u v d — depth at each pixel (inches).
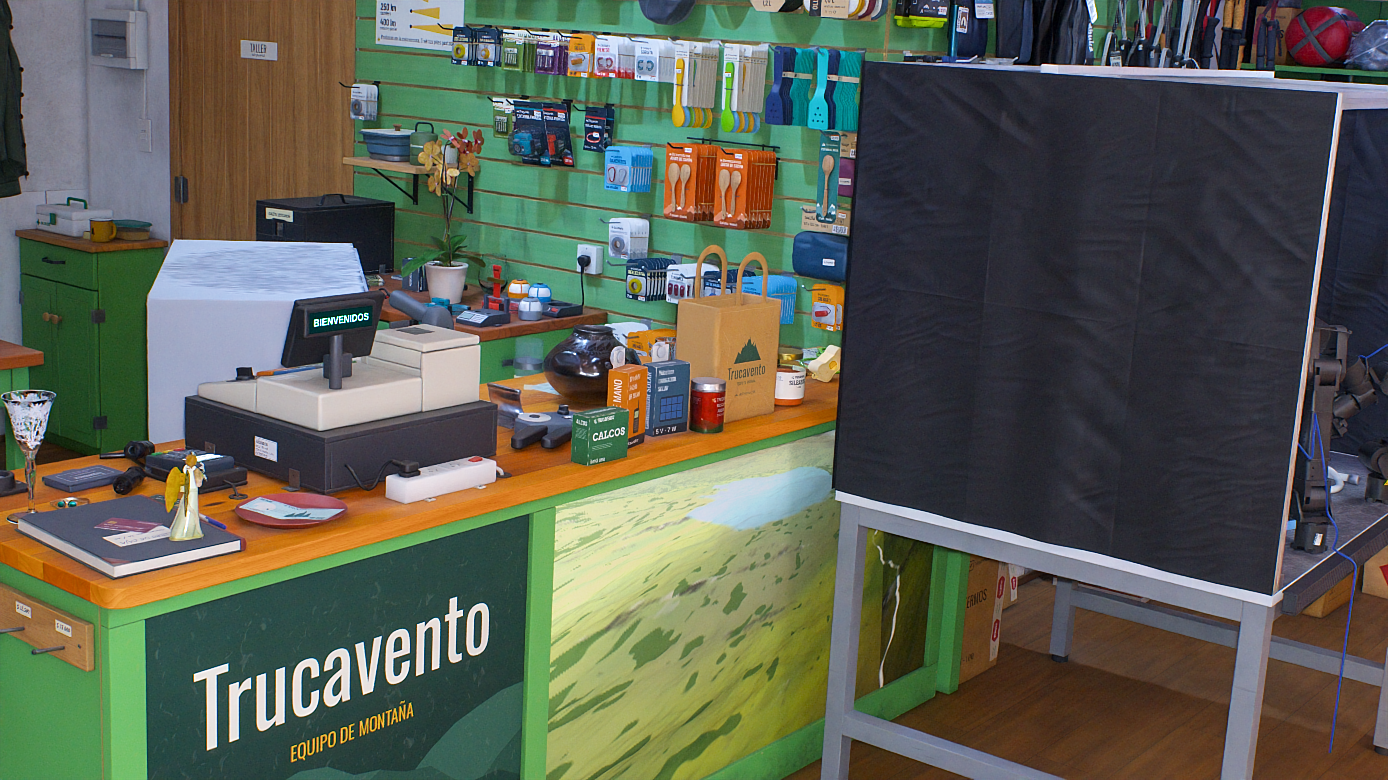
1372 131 163.24
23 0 245.91
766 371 143.02
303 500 110.94
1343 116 164.79
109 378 244.54
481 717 122.03
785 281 175.39
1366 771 164.25
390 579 112.50
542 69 190.24
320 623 108.28
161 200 247.78
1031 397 132.73
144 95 246.45
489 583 120.24
